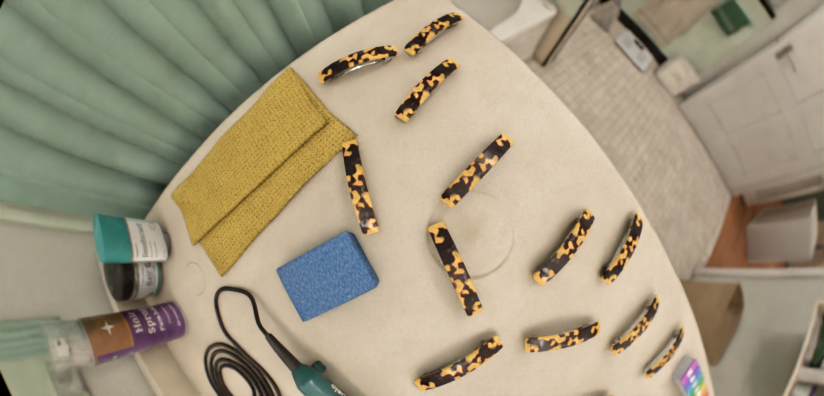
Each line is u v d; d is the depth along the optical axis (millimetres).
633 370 220
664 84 1268
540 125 272
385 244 249
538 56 1235
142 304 209
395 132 268
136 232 182
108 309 147
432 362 228
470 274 245
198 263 239
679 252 1085
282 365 222
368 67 282
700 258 1075
